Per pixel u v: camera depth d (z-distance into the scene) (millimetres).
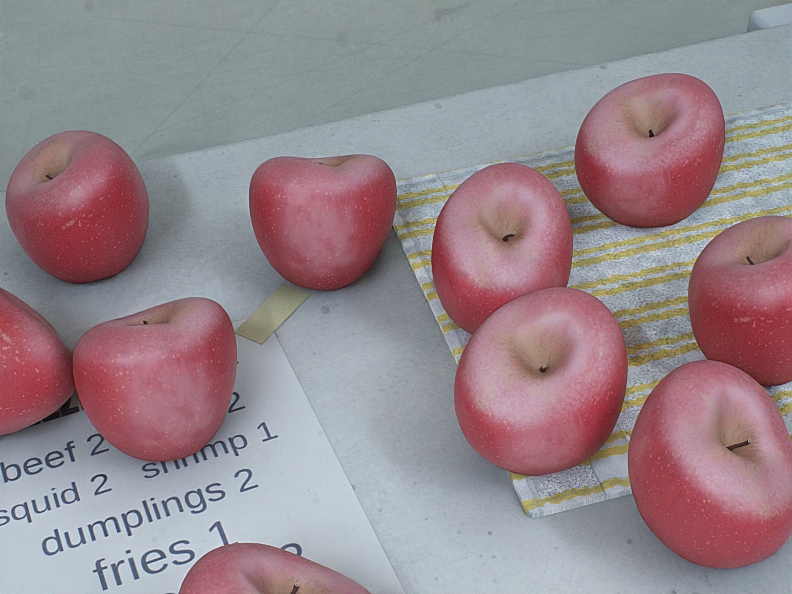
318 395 756
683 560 665
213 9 1027
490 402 658
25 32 991
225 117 1092
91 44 1013
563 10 1130
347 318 802
